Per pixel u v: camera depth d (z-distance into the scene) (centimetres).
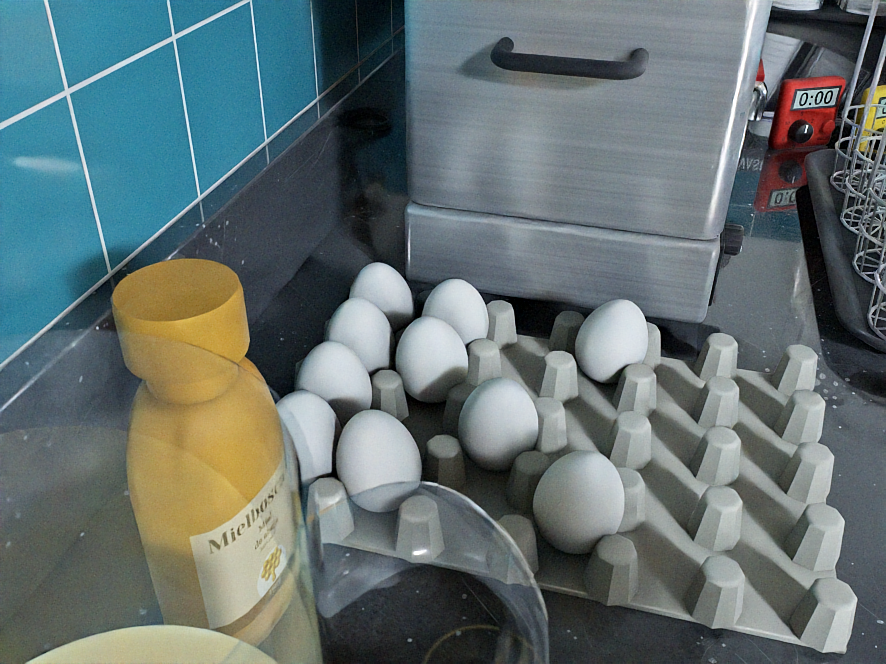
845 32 127.5
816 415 48.8
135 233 48.0
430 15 51.7
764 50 119.0
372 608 40.4
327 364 47.0
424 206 59.5
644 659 38.2
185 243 49.6
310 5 66.0
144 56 46.2
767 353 58.0
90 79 42.2
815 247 70.8
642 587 41.0
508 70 52.3
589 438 50.0
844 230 72.1
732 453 45.9
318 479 43.4
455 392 49.3
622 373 51.6
